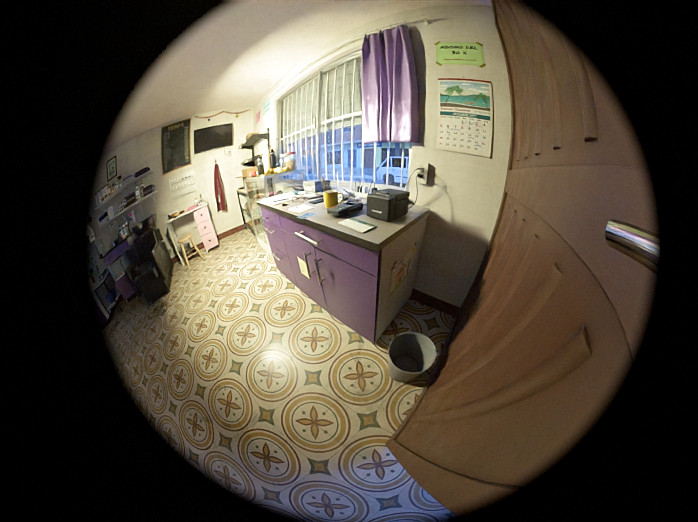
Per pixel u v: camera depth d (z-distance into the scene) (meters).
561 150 0.118
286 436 0.332
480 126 0.558
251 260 1.677
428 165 0.809
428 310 1.184
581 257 0.074
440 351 0.861
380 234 0.570
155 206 0.860
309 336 0.950
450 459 0.071
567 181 0.106
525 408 0.057
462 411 0.170
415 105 0.670
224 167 1.812
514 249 0.354
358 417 0.509
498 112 0.464
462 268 0.947
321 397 0.593
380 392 0.647
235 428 0.242
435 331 1.007
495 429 0.069
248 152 2.079
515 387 0.097
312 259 0.864
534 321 0.149
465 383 0.269
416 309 1.198
